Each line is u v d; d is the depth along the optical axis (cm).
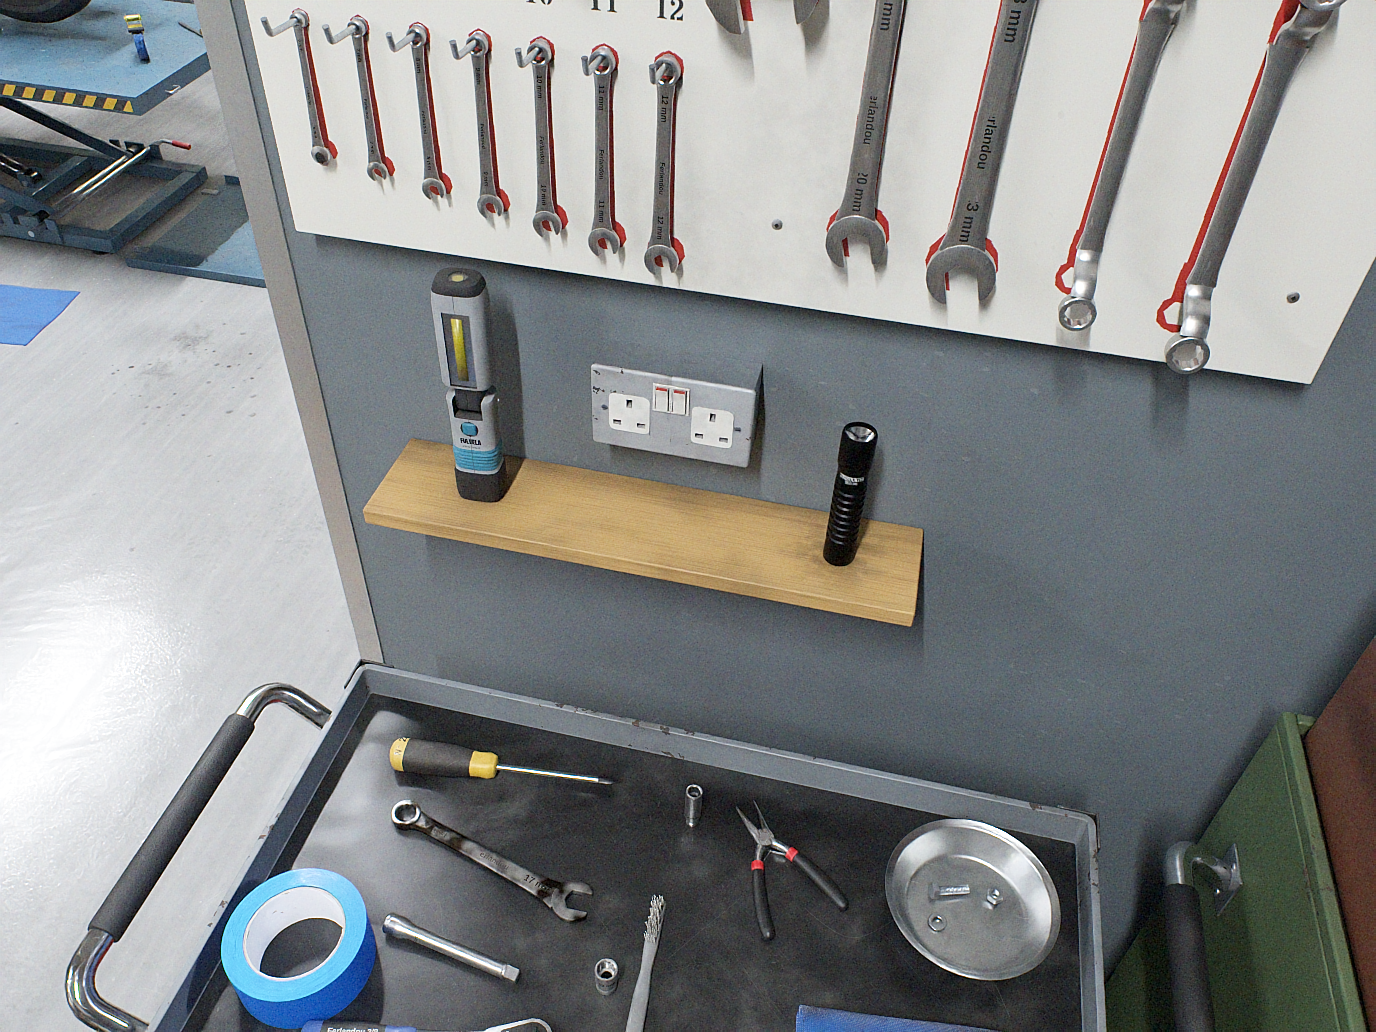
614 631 125.1
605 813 104.5
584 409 104.6
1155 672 110.3
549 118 82.8
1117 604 105.5
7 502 253.5
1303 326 80.2
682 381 94.2
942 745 125.2
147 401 283.1
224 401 284.2
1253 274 78.5
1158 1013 116.4
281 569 240.7
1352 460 89.8
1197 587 102.0
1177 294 80.7
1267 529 96.0
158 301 317.8
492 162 86.3
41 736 206.7
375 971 92.6
